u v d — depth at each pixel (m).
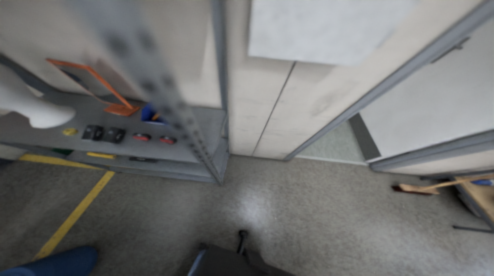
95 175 1.215
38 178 1.173
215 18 0.349
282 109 0.675
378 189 1.273
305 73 0.482
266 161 1.396
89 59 0.531
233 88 0.585
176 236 0.974
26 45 0.506
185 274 0.857
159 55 0.146
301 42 0.318
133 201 1.100
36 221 0.985
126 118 0.632
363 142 1.523
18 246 0.897
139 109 0.675
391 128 1.262
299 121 0.752
